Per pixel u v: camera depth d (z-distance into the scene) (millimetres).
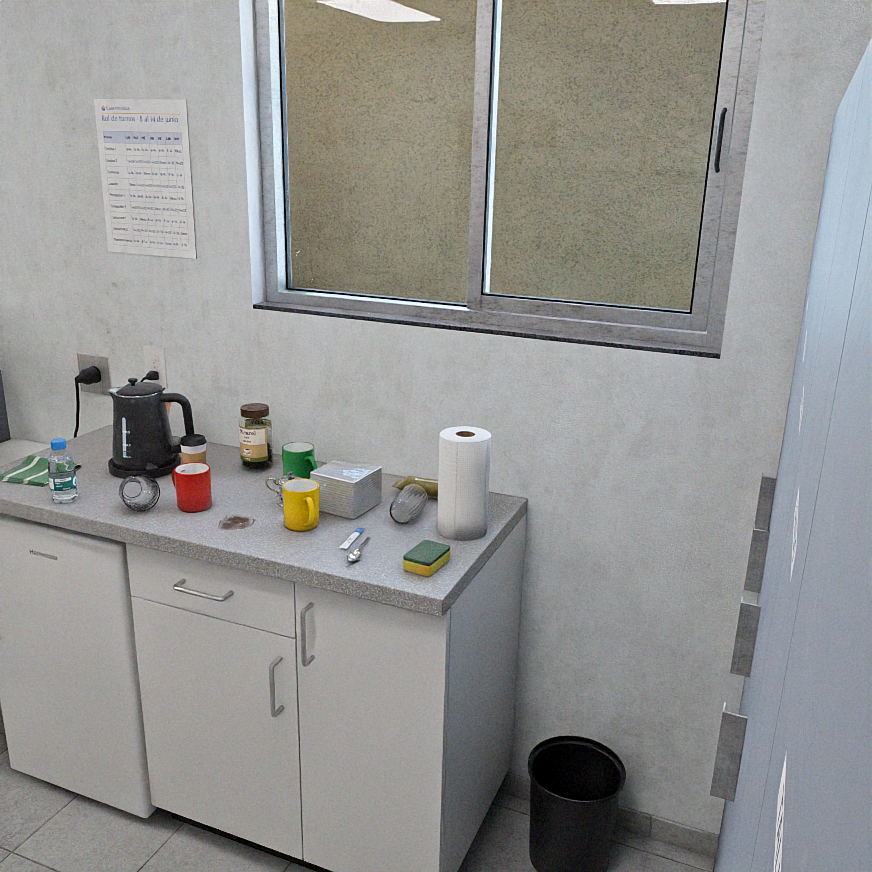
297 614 1845
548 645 2247
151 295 2419
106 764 2241
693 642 2088
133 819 2302
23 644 2232
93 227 2429
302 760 1963
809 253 1749
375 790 1903
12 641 2246
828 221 896
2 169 2496
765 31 1668
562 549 2153
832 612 240
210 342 2387
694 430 1941
